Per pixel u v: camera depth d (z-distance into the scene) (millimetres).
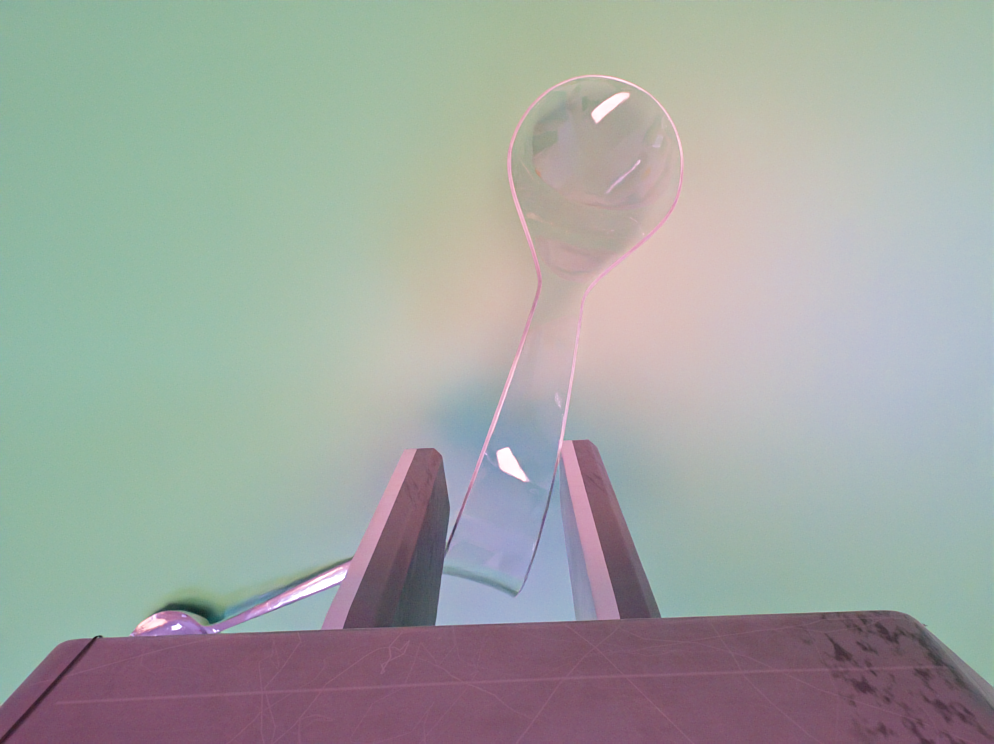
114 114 194
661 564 196
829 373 180
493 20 175
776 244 176
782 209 174
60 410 214
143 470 214
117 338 207
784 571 192
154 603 223
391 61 181
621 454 192
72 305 207
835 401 181
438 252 188
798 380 181
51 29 192
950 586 186
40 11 191
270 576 215
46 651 233
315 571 212
